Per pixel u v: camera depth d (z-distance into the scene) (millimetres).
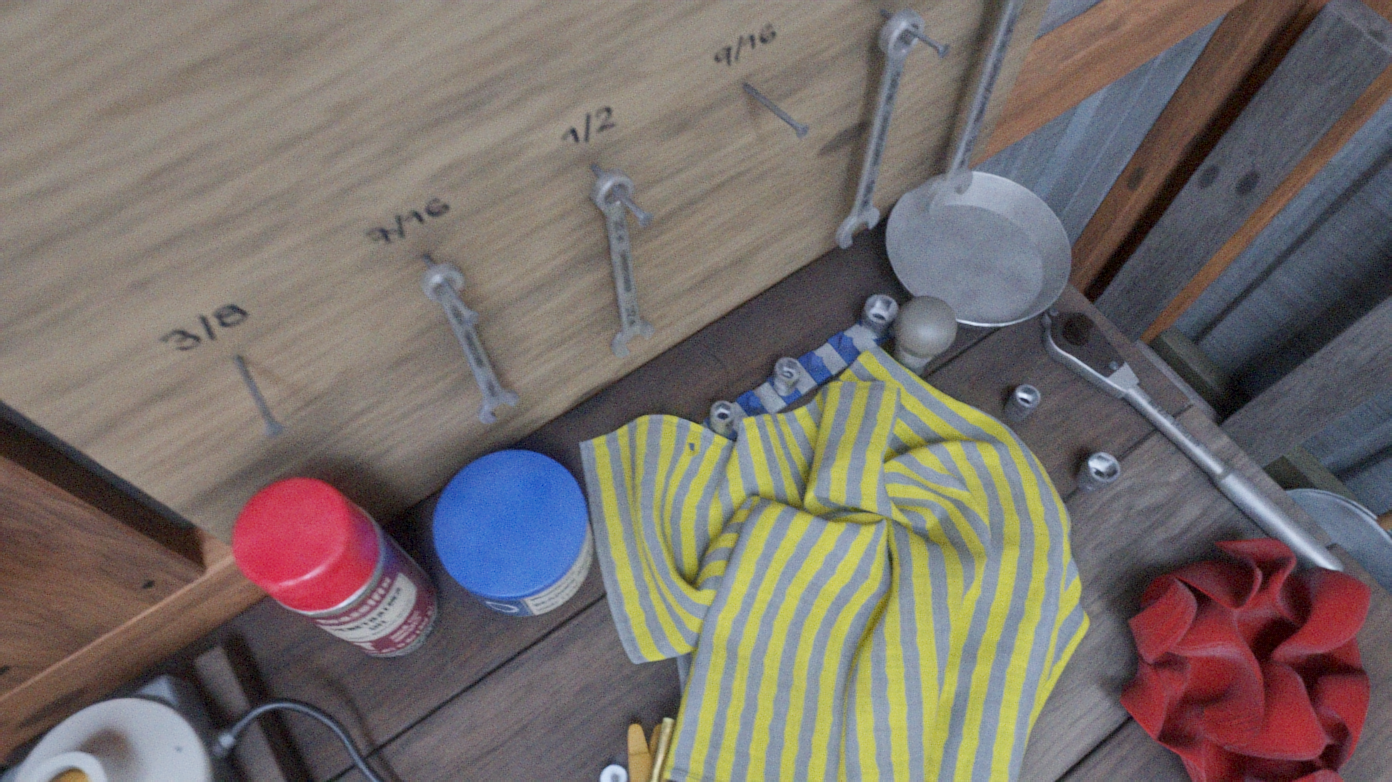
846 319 769
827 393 709
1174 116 1209
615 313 630
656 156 517
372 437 566
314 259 419
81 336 374
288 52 332
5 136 295
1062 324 750
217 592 631
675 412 731
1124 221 1416
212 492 510
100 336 380
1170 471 714
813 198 676
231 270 395
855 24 535
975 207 801
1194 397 1544
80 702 634
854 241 802
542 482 627
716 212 606
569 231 523
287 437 513
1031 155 1053
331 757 619
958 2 585
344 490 595
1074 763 624
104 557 525
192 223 364
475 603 665
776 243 697
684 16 442
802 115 577
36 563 493
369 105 371
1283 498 705
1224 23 1084
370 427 556
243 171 359
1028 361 754
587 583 672
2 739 610
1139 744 628
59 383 386
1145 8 837
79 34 284
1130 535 691
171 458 467
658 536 646
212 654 610
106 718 546
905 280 768
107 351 388
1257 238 1369
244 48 320
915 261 776
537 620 660
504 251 500
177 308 393
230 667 608
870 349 734
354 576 503
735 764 602
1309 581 650
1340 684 594
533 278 537
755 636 634
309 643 651
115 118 312
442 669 645
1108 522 696
